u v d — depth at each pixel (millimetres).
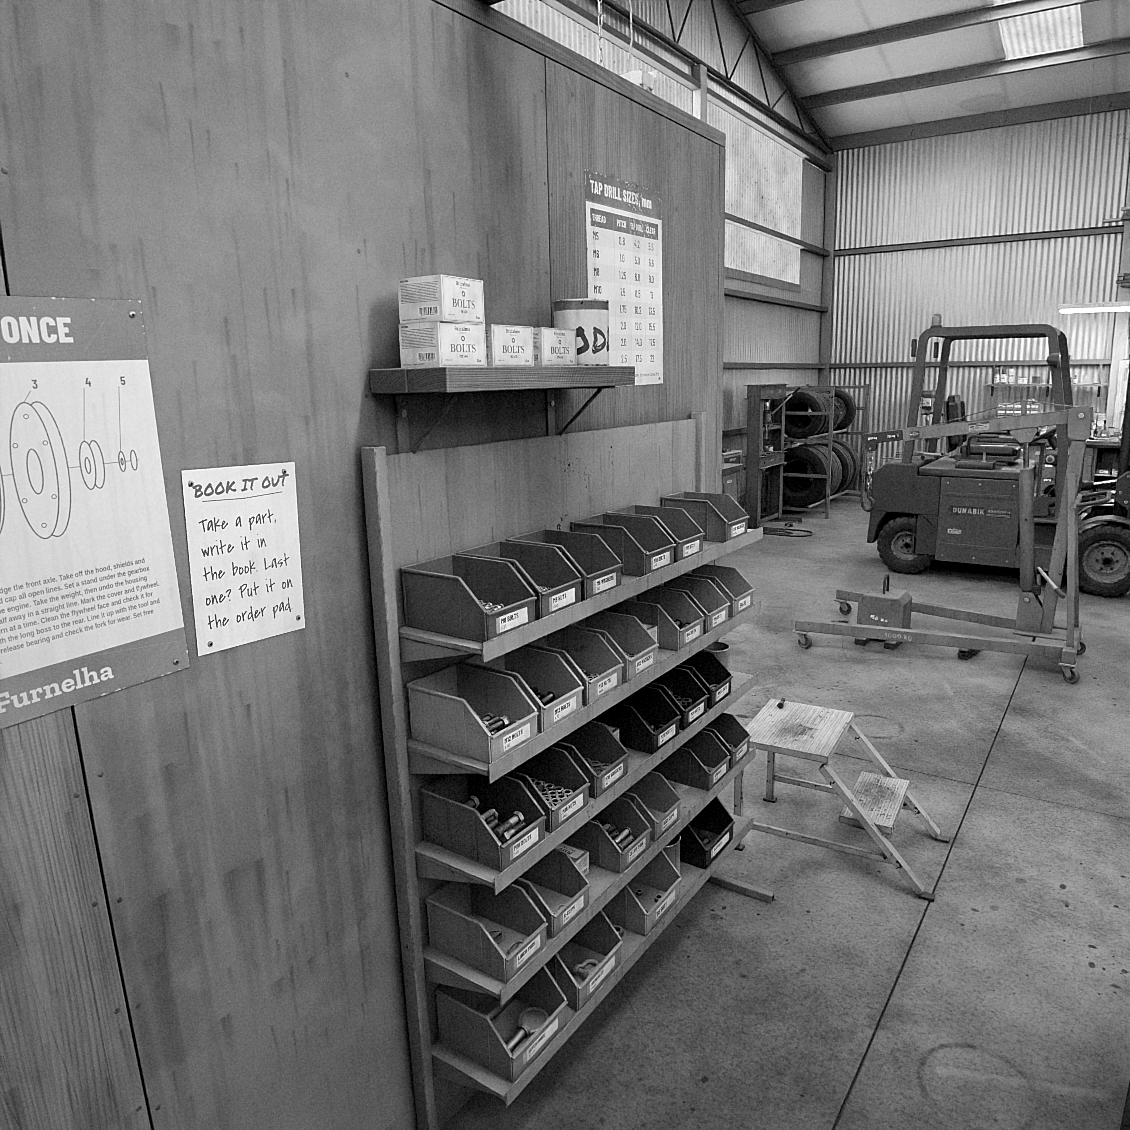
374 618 1595
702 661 2556
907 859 3039
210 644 1322
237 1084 1454
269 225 1331
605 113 2083
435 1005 1849
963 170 10927
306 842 1534
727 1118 1979
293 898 1521
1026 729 4110
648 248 2326
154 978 1299
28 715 1104
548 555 1785
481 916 1896
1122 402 10304
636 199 2246
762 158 9968
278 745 1459
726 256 9397
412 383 1478
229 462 1321
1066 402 7239
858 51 9587
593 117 2042
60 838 1156
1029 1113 1952
